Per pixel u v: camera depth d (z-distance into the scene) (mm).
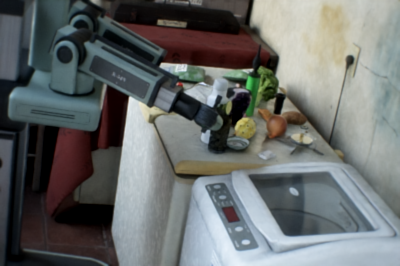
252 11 4381
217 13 4125
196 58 3812
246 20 4475
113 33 2735
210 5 4302
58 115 2399
